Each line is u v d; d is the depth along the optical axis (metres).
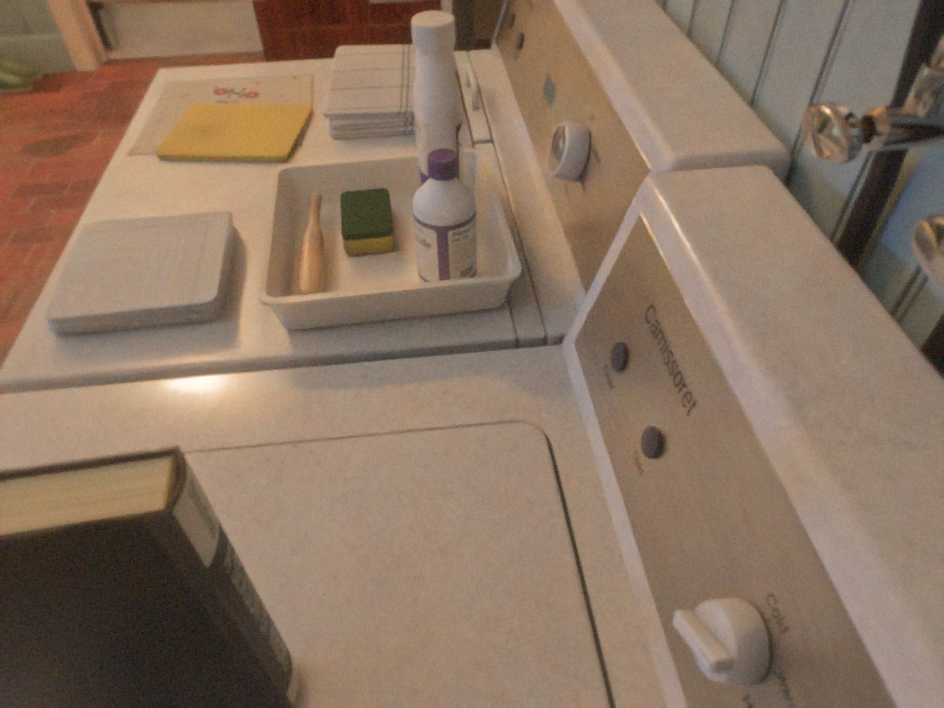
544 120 0.802
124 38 3.608
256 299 0.669
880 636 0.268
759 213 0.457
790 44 0.522
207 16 3.827
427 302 0.626
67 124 2.912
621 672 0.414
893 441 0.321
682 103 0.575
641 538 0.446
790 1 0.517
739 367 0.370
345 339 0.627
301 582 0.452
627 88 0.604
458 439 0.535
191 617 0.296
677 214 0.459
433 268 0.636
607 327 0.527
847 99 0.461
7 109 3.008
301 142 0.893
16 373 0.602
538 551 0.466
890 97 0.420
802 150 0.519
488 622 0.431
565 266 0.692
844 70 0.461
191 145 0.873
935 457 0.314
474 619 0.433
